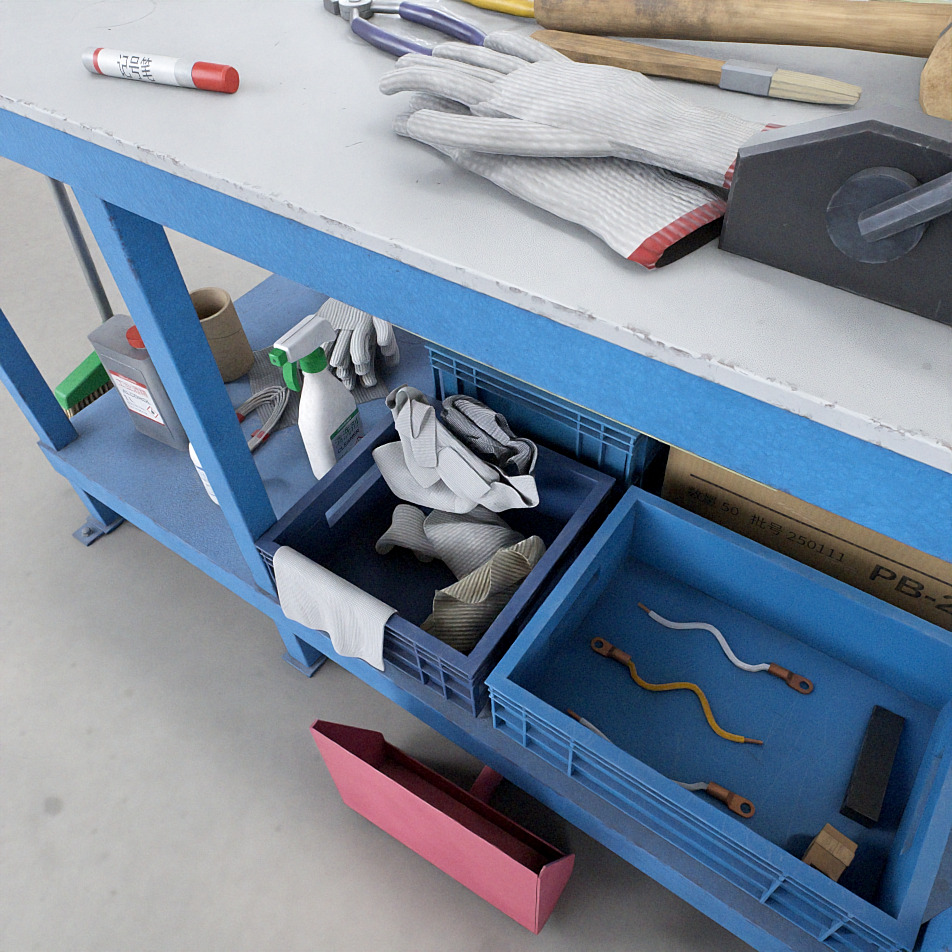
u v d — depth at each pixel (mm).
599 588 941
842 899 634
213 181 464
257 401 1217
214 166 466
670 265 378
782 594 871
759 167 344
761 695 866
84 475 1149
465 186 436
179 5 646
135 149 492
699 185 402
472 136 407
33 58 589
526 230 404
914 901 631
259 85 537
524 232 403
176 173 482
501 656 864
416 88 448
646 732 846
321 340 970
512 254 391
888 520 337
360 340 1189
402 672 917
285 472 1130
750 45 537
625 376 374
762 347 336
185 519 1083
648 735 844
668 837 769
